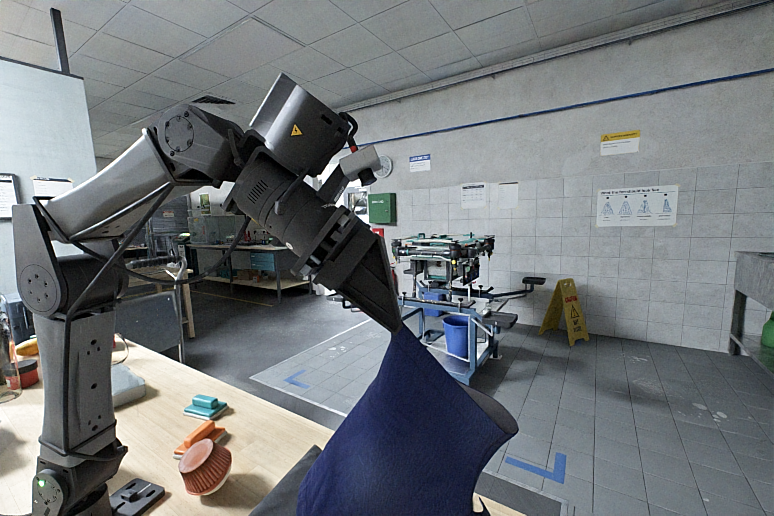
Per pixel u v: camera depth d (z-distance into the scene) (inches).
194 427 27.91
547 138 133.78
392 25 109.42
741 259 102.32
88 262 15.40
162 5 95.38
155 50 120.14
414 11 102.26
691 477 61.91
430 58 133.61
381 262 12.44
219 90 158.86
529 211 141.13
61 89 96.32
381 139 176.48
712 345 114.65
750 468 63.53
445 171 159.29
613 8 104.14
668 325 120.56
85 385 15.87
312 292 221.46
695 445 70.11
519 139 139.51
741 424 76.23
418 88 161.19
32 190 92.34
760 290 90.08
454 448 13.35
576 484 61.23
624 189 122.26
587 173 127.92
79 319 15.88
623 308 127.36
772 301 83.72
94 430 16.72
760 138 102.12
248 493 20.99
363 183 12.32
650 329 123.62
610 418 80.05
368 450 13.60
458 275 95.76
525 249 144.06
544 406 85.85
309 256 10.77
